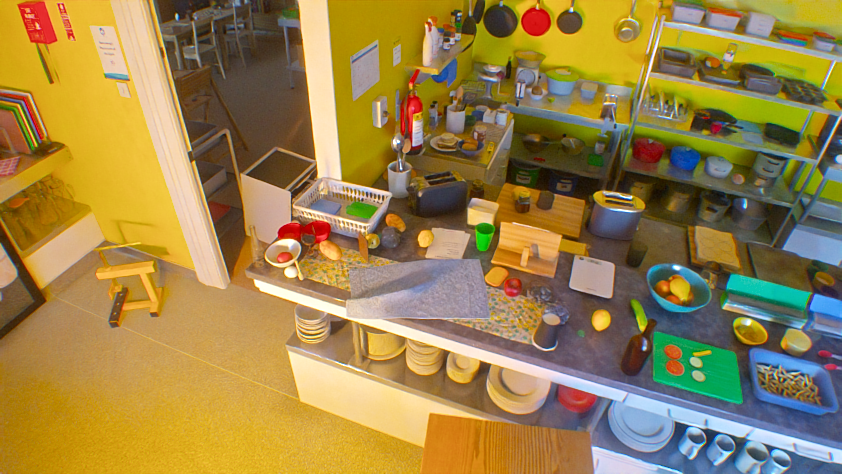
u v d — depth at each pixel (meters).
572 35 3.669
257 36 7.867
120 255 3.519
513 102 3.594
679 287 1.715
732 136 3.277
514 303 1.828
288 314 3.099
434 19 2.636
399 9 2.426
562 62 3.821
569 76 3.663
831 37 2.786
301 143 4.931
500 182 3.516
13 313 2.914
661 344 1.662
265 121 5.341
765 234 3.644
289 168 3.410
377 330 2.168
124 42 2.261
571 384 1.679
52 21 2.379
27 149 2.861
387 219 2.162
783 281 2.081
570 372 1.604
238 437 2.421
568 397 2.032
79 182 3.194
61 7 2.294
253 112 5.532
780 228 3.434
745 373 1.570
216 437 2.416
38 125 2.911
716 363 1.594
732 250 2.173
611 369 1.591
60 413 2.469
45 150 2.910
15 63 2.705
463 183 2.360
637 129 3.909
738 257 2.170
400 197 2.545
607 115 3.369
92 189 3.180
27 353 2.773
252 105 5.692
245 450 2.367
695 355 1.616
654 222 2.426
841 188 3.509
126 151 2.788
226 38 6.549
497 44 3.929
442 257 2.028
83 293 3.196
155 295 3.062
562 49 3.761
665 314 1.789
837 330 1.662
